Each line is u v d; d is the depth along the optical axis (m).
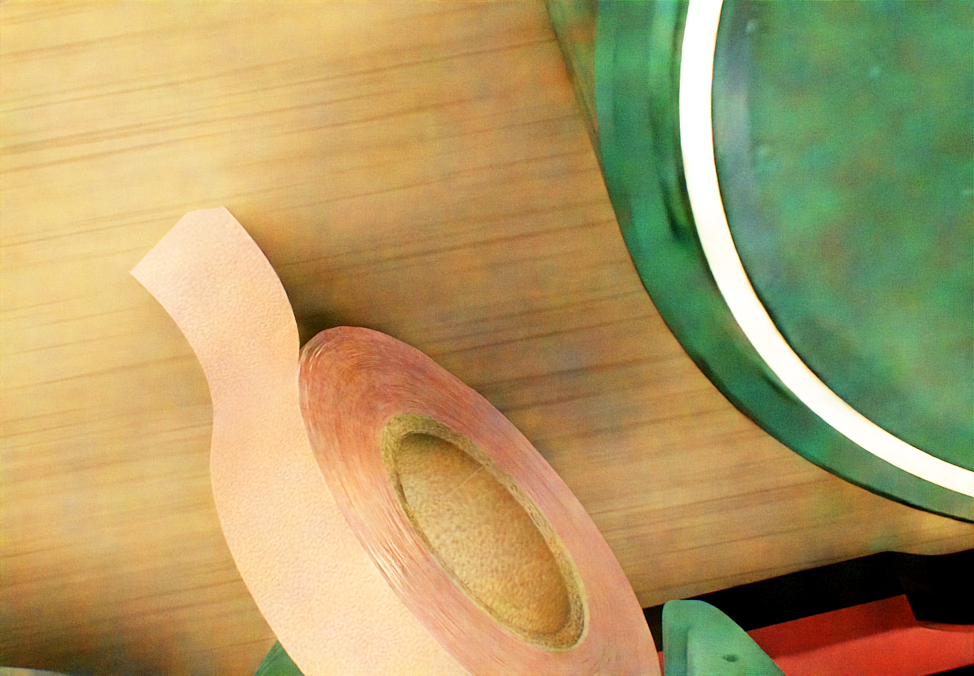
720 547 0.296
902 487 0.233
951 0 0.198
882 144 0.206
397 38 0.247
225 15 0.243
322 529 0.231
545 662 0.243
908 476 0.232
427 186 0.258
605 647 0.257
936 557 0.301
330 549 0.230
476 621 0.237
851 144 0.205
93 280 0.260
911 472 0.227
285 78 0.248
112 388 0.269
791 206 0.208
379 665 0.230
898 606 0.292
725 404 0.282
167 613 0.290
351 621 0.230
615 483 0.287
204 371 0.258
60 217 0.254
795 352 0.216
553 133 0.256
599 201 0.262
